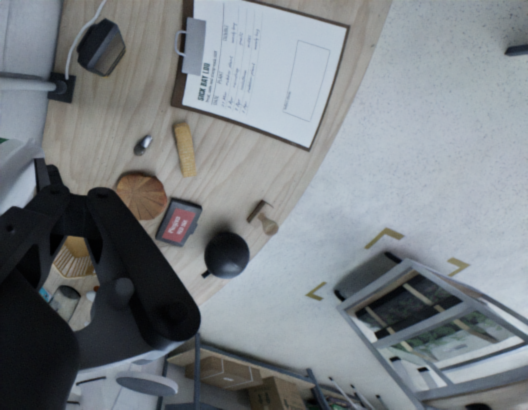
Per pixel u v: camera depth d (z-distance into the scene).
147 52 0.260
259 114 0.170
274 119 0.154
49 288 0.623
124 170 0.353
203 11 0.174
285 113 0.138
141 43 0.260
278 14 0.098
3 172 0.099
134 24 0.253
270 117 0.158
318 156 0.108
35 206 0.065
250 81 0.166
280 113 0.144
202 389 0.721
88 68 0.213
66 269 0.536
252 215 0.204
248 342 0.675
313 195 0.391
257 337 0.621
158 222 0.336
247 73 0.166
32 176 0.158
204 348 0.859
